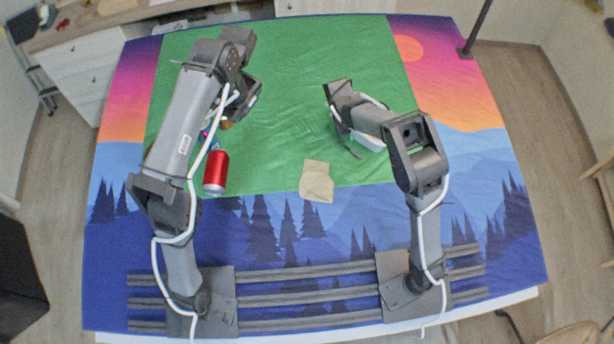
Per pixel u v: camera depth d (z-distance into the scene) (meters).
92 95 1.649
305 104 1.079
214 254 0.883
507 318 1.447
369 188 0.961
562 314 1.512
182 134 0.471
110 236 0.897
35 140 2.022
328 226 0.916
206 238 0.901
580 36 1.806
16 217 1.766
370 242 0.897
